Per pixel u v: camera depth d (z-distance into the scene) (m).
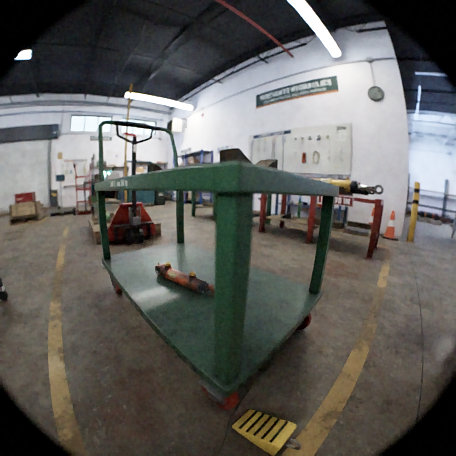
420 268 1.297
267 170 0.263
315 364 0.563
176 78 5.253
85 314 0.758
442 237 2.702
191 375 0.534
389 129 2.376
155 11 2.176
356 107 2.714
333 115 3.096
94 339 0.619
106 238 0.950
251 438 0.306
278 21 2.526
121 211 1.836
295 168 3.931
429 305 0.752
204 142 6.176
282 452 0.271
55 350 0.497
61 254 1.461
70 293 0.902
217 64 4.528
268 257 1.675
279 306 0.627
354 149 2.961
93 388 0.406
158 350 0.630
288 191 0.321
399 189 2.477
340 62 2.616
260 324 0.536
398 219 2.563
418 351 0.478
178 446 0.289
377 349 0.567
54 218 3.433
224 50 3.793
